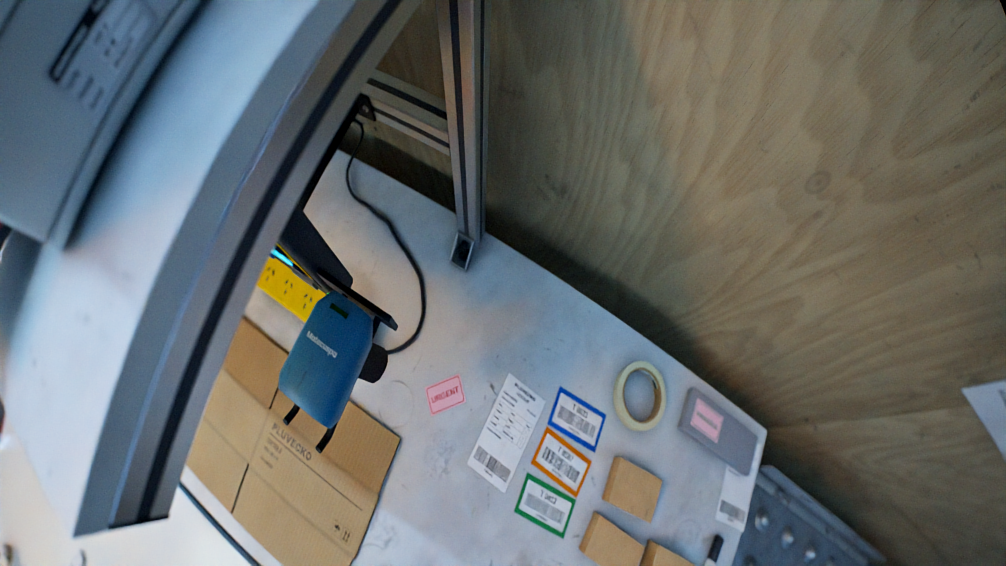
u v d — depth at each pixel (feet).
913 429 1.337
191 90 0.384
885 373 1.266
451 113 1.246
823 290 1.248
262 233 0.504
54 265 0.348
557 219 2.151
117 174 0.367
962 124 0.460
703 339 2.209
